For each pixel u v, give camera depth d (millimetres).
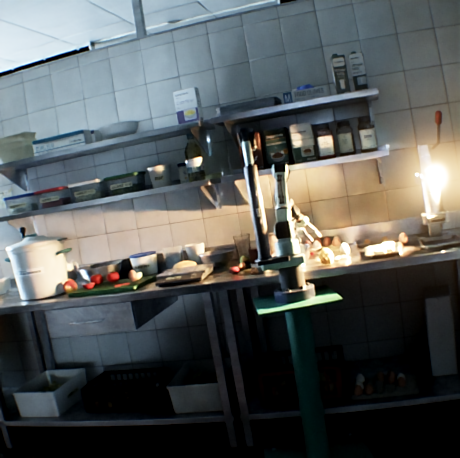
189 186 3014
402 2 2940
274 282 2559
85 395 3003
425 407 2885
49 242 2954
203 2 4371
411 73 2977
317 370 2469
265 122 3186
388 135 3044
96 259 3516
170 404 2993
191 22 4875
